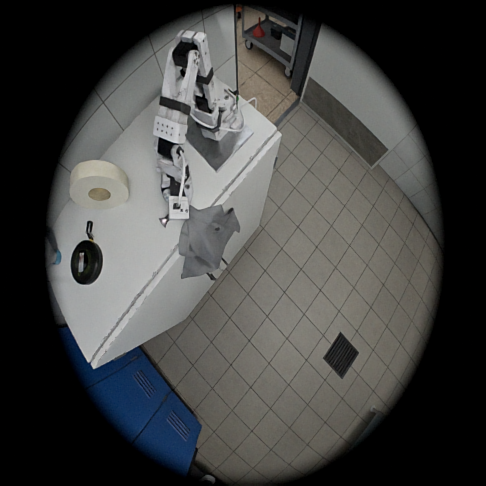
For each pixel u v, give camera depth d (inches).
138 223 18.57
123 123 20.54
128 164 19.68
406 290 52.10
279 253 53.92
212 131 16.71
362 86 42.36
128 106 19.67
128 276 17.70
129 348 22.64
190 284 29.15
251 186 23.37
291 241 54.49
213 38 22.23
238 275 52.88
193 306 46.11
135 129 20.44
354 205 56.41
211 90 13.37
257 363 49.11
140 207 18.85
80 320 16.90
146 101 21.23
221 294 52.02
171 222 18.59
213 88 13.54
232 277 52.78
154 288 17.81
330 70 46.13
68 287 17.43
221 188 19.18
